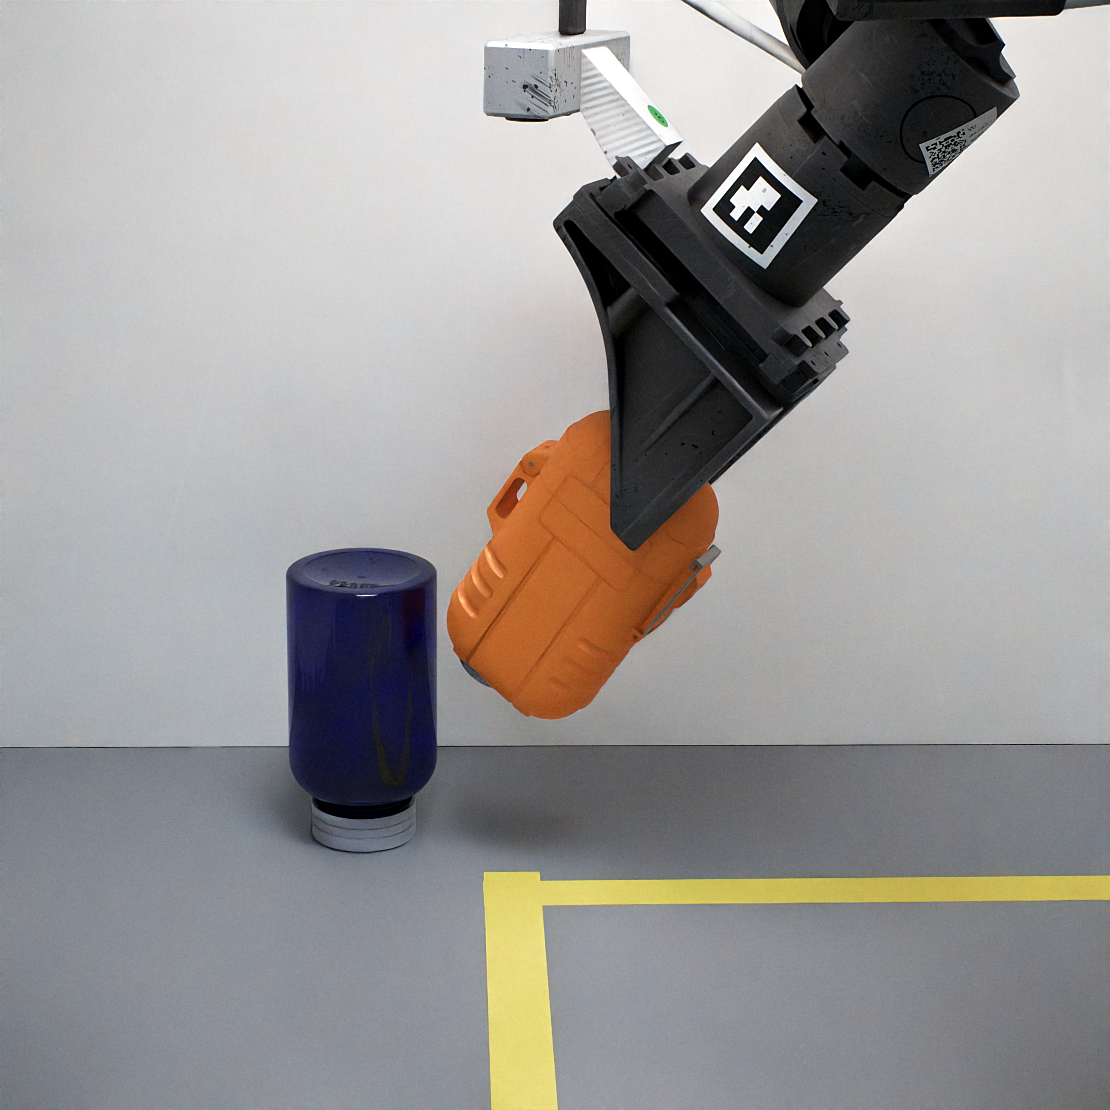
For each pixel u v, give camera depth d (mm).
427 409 1168
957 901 1073
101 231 1140
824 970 1017
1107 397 1177
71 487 1172
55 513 1176
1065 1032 975
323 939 1036
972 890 1082
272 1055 953
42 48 1116
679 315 969
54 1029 968
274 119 1128
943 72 932
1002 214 1151
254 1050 956
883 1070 948
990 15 931
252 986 1000
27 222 1138
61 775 1178
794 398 984
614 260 967
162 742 1209
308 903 1065
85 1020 975
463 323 1157
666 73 1129
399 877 1088
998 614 1205
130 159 1131
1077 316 1166
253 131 1130
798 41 993
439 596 1193
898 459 1182
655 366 990
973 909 1067
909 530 1192
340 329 1156
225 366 1159
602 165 1139
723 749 1214
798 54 991
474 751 1209
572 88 978
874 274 1157
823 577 1197
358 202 1140
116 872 1089
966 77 933
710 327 1025
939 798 1166
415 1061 950
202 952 1025
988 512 1191
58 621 1190
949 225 1152
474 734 1213
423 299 1153
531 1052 956
